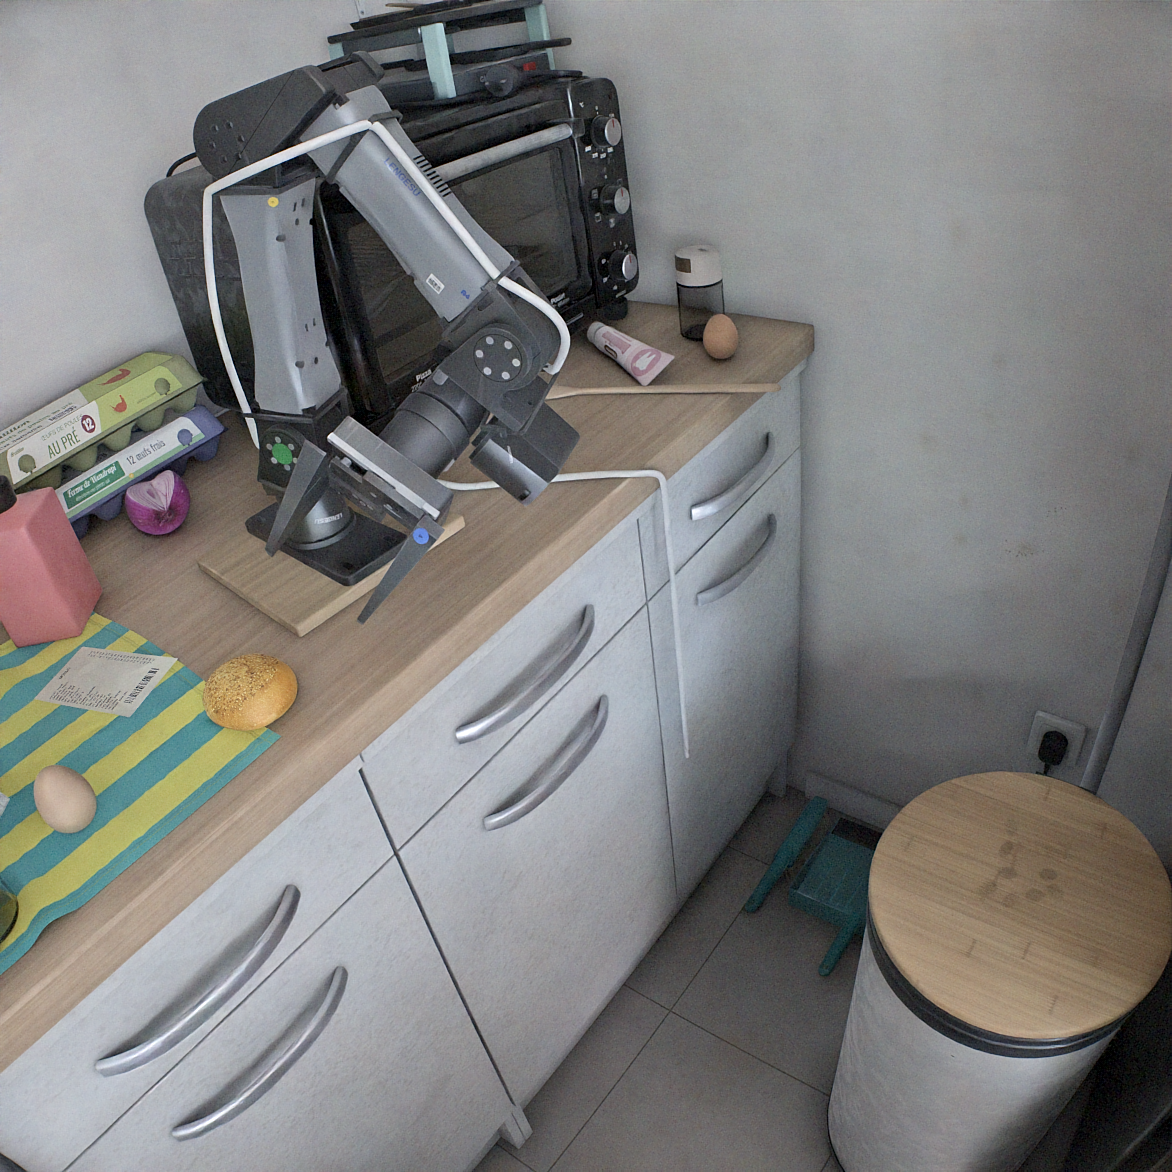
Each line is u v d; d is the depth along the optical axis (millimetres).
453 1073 962
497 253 631
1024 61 790
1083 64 754
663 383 1046
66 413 919
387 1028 836
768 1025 1311
